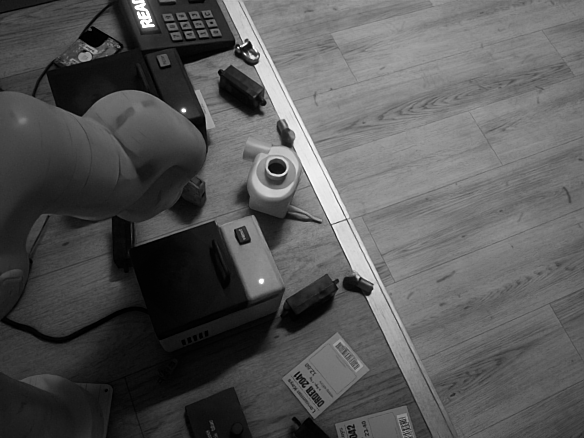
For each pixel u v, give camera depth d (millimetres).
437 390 1603
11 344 756
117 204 468
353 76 2027
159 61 823
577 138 2016
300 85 1988
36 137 338
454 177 1897
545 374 1653
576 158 1979
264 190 788
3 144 329
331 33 2099
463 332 1681
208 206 866
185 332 700
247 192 882
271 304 751
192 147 520
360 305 826
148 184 486
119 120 448
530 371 1652
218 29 975
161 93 807
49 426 569
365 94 2000
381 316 822
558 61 2157
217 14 998
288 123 942
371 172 1873
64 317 777
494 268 1775
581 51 2190
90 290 796
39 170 341
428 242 1789
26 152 334
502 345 1676
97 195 422
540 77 2114
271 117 943
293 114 950
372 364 793
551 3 2282
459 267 1765
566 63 2157
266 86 968
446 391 1605
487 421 1582
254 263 722
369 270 850
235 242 731
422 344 1653
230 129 926
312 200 888
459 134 1971
